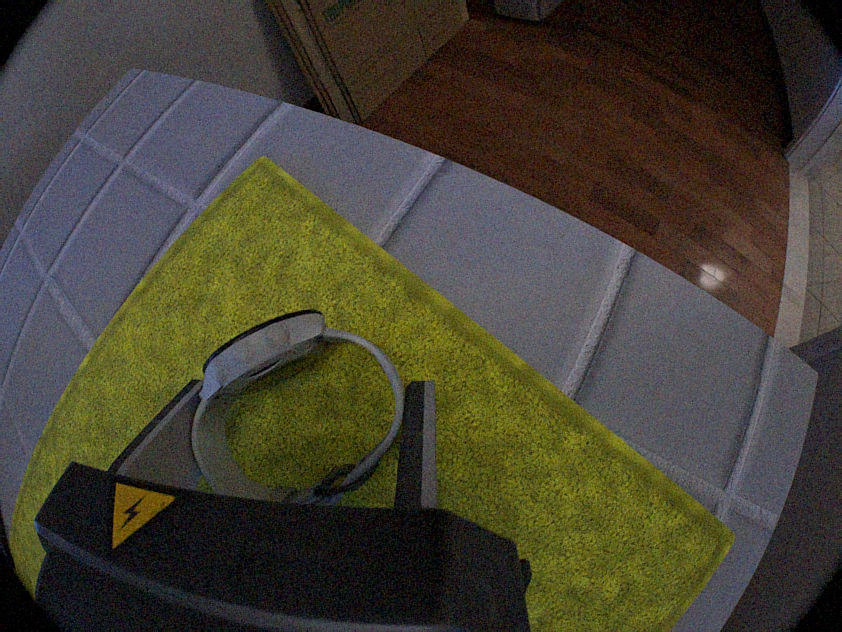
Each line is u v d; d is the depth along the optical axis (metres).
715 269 0.897
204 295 0.158
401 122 1.106
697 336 0.142
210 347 0.150
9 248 0.194
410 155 0.178
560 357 0.144
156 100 0.219
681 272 0.900
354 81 1.003
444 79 1.163
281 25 0.755
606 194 0.985
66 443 0.139
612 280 0.152
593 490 0.124
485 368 0.141
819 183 0.978
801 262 0.881
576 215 0.968
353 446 0.135
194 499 0.061
